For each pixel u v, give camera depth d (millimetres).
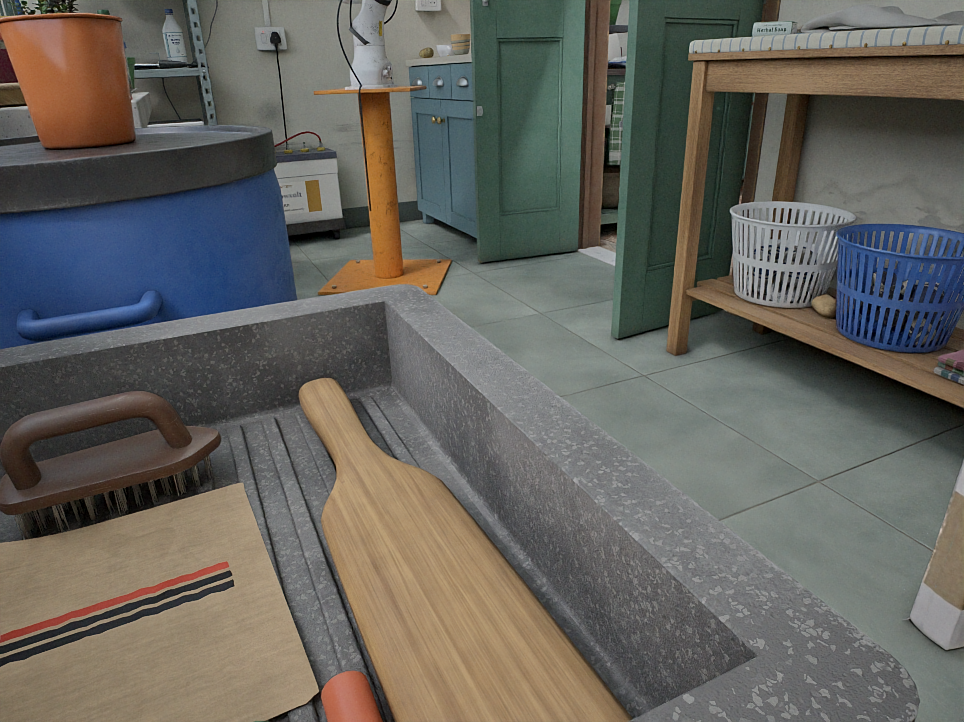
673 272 1976
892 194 1575
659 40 1649
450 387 447
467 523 368
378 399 575
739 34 1776
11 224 518
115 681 303
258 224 668
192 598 352
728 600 235
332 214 3211
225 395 532
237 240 640
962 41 1011
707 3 1684
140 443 448
